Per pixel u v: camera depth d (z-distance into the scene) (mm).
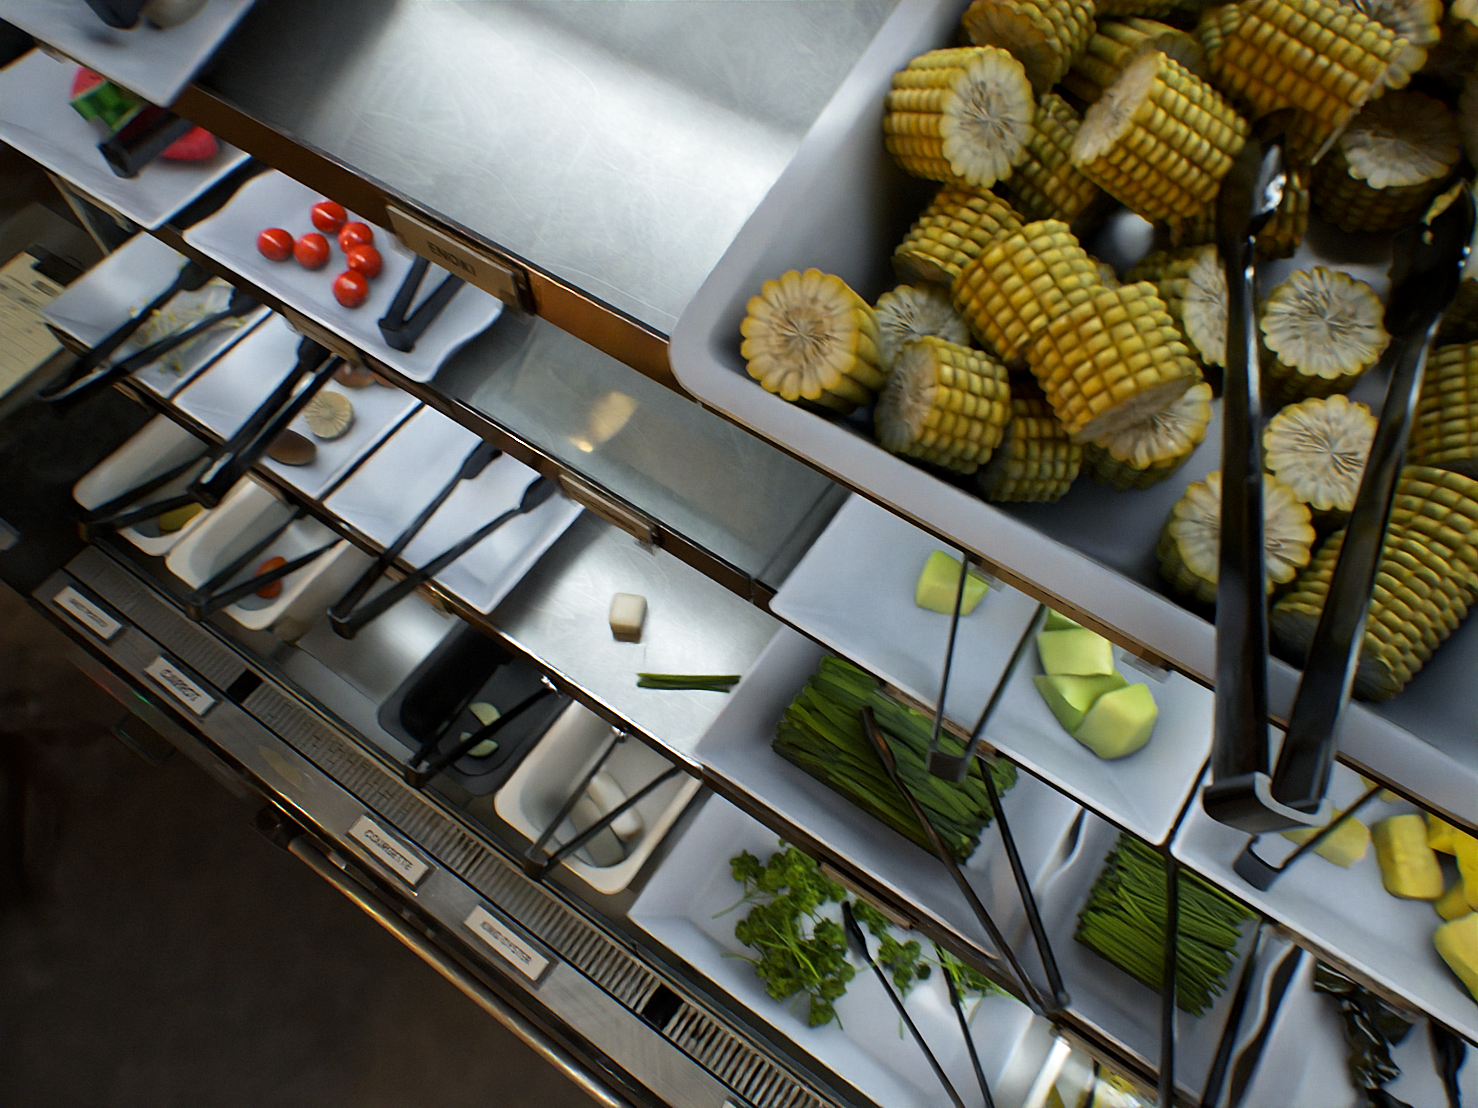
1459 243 380
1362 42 363
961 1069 1011
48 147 930
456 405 801
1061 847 854
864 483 371
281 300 853
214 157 942
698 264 493
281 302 854
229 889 1608
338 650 1253
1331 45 365
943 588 699
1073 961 806
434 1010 1522
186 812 1667
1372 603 350
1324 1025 782
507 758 1182
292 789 1158
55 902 1601
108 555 1306
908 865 834
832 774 839
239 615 1167
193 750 1718
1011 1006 1024
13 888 1612
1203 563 378
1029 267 373
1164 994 748
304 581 1187
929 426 377
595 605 966
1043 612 660
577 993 1053
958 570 702
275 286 835
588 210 512
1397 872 613
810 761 858
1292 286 404
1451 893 608
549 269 506
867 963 1071
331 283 866
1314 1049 775
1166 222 402
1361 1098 759
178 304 1122
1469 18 377
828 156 410
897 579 726
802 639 918
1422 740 338
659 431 796
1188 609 394
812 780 878
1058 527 426
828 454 376
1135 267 451
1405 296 394
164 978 1546
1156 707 629
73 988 1540
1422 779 316
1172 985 741
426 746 1072
